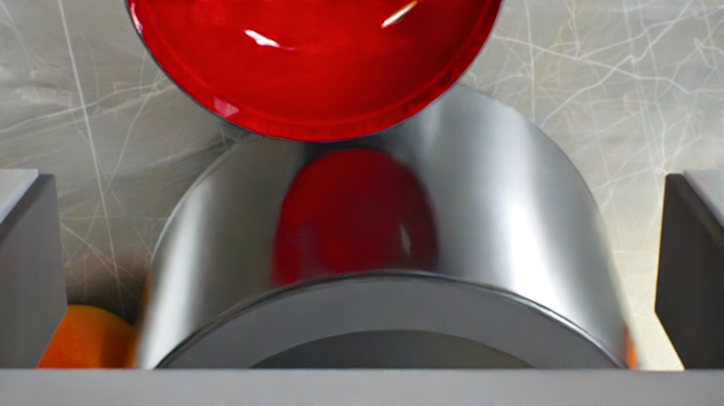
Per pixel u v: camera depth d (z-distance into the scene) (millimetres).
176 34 385
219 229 352
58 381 60
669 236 135
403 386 59
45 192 133
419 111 369
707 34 434
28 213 127
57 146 451
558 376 60
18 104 446
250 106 384
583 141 448
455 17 391
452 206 331
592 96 442
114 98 445
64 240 464
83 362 433
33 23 436
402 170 351
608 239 424
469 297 290
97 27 436
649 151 449
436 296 290
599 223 417
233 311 295
